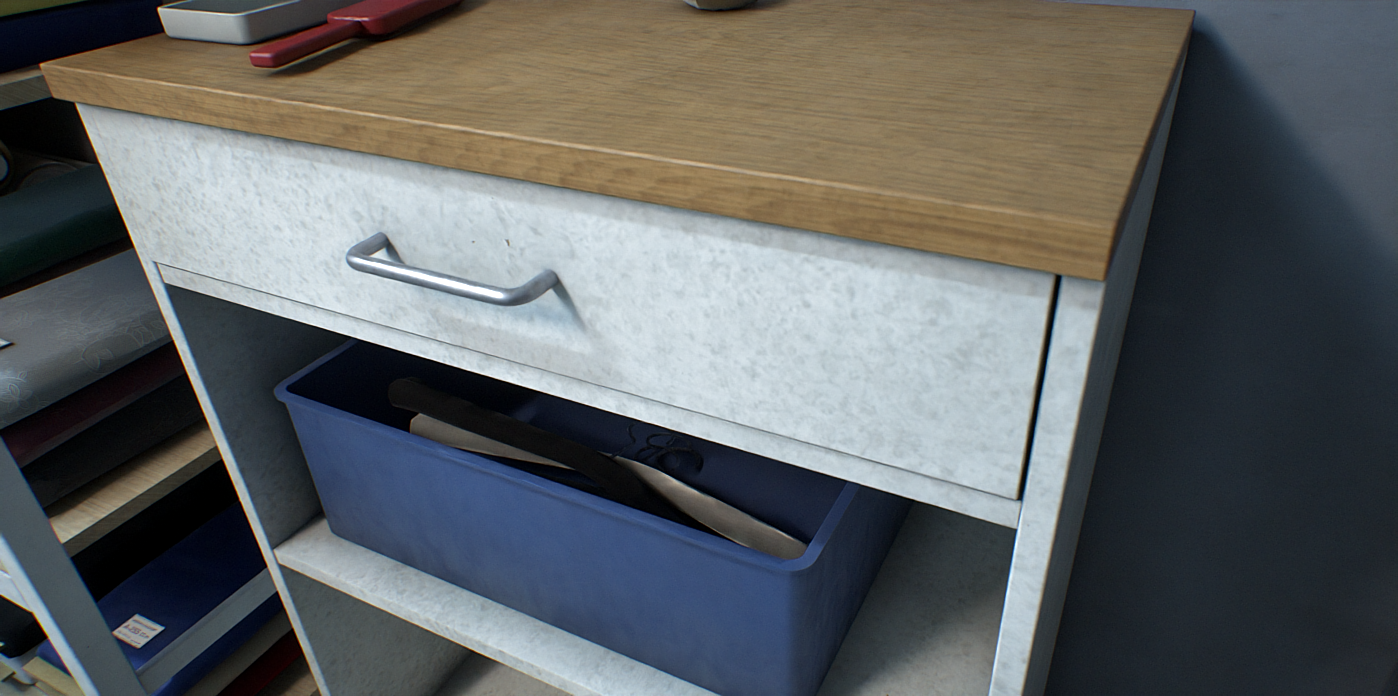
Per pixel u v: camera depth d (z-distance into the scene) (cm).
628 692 72.0
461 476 72.8
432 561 81.7
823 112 47.4
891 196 38.1
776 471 93.9
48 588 78.0
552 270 50.9
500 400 106.6
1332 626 84.0
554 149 45.3
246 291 67.3
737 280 45.3
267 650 113.0
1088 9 65.5
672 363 50.1
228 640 105.2
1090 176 38.7
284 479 86.8
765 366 47.2
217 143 59.5
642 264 47.7
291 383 80.8
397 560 84.8
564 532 70.0
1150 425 82.7
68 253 106.2
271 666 112.3
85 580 117.0
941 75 52.5
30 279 105.1
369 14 64.1
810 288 43.5
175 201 65.1
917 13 66.3
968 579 80.9
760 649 65.8
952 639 75.3
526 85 53.8
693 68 55.7
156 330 89.6
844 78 52.7
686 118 47.4
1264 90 65.9
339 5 71.0
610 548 68.2
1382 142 64.2
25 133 149.3
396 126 49.7
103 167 67.7
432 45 63.2
